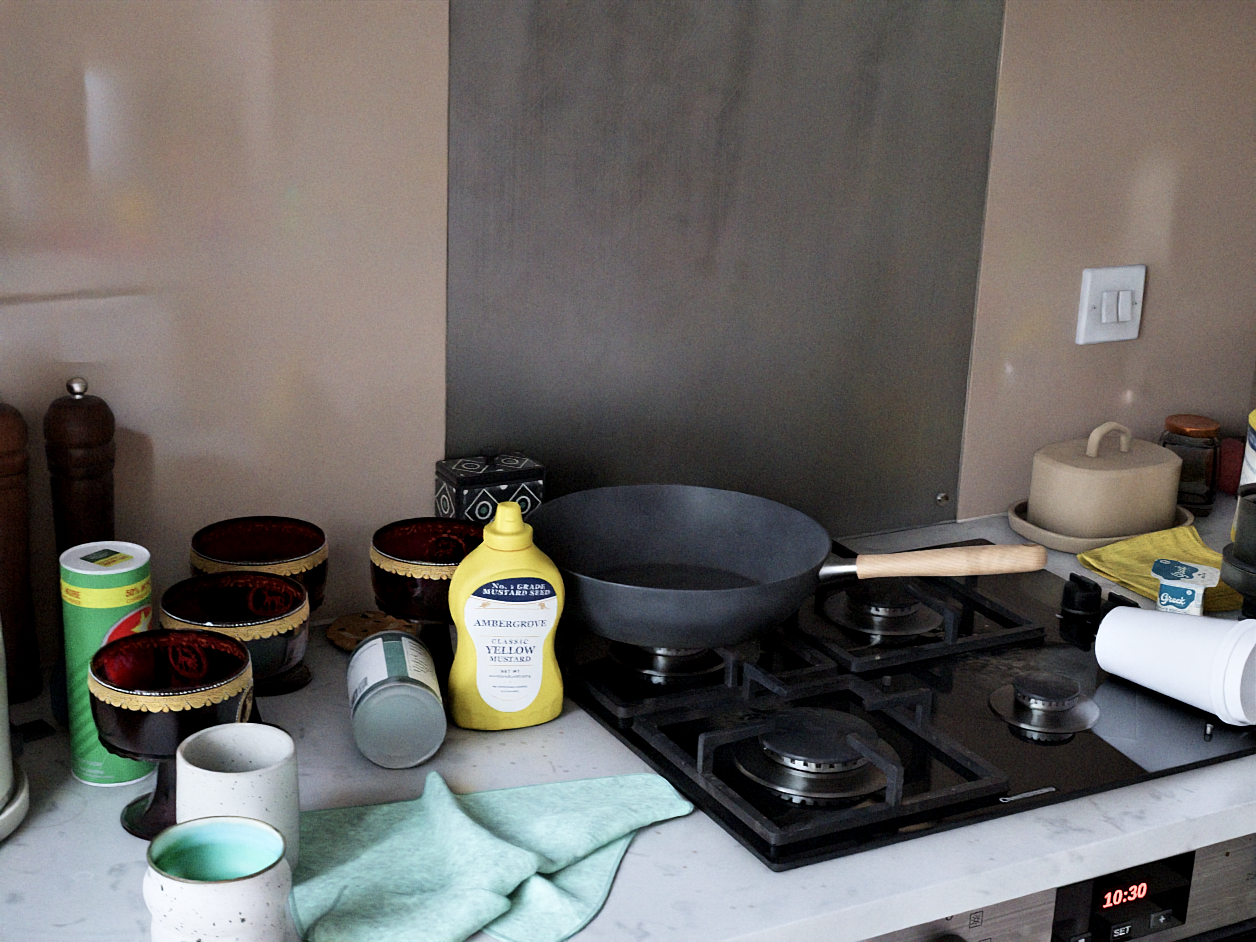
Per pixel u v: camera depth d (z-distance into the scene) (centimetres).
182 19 161.9
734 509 187.9
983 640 182.5
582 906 136.8
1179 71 215.0
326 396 177.9
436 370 182.5
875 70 196.3
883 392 208.8
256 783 133.0
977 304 211.2
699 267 193.2
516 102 178.7
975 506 219.5
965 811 151.8
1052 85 207.2
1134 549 208.9
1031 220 211.2
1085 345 220.2
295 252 172.5
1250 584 186.7
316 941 130.6
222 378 172.7
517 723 163.9
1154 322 224.3
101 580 146.6
